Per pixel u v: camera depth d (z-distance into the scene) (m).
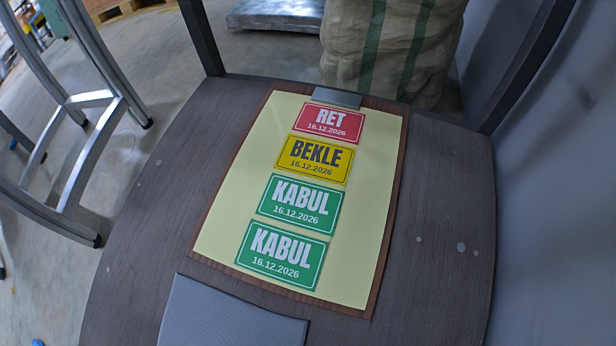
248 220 0.293
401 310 0.244
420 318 0.237
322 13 0.650
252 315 0.242
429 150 0.342
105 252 0.271
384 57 0.393
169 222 0.296
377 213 0.294
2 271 0.299
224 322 0.237
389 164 0.326
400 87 0.445
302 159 0.330
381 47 0.370
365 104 0.379
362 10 0.335
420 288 0.254
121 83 0.427
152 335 0.223
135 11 1.089
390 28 0.335
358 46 0.385
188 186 0.321
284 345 0.226
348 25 0.358
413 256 0.272
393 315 0.241
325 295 0.251
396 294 0.253
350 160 0.328
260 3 0.715
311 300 0.249
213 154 0.345
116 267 0.262
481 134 0.357
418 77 0.412
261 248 0.275
